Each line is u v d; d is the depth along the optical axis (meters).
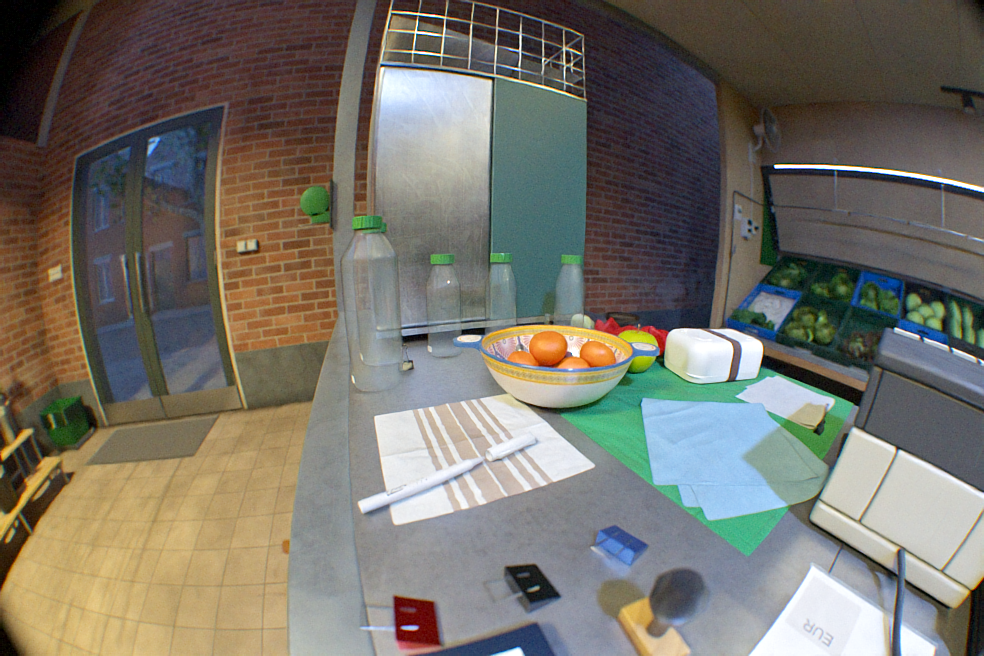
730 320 2.005
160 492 0.952
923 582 0.069
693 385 0.490
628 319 0.793
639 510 0.242
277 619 0.645
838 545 0.155
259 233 1.693
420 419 0.382
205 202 1.414
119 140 0.787
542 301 0.803
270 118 1.445
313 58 1.399
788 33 0.781
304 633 0.119
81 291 0.931
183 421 1.615
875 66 0.576
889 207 1.143
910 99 0.576
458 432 0.357
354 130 0.873
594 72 2.360
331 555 0.182
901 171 0.898
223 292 1.671
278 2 1.018
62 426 0.738
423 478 0.261
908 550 0.092
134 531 0.659
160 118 0.952
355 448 0.315
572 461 0.310
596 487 0.273
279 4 1.033
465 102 0.570
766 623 0.120
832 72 0.886
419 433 0.352
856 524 0.143
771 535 0.190
